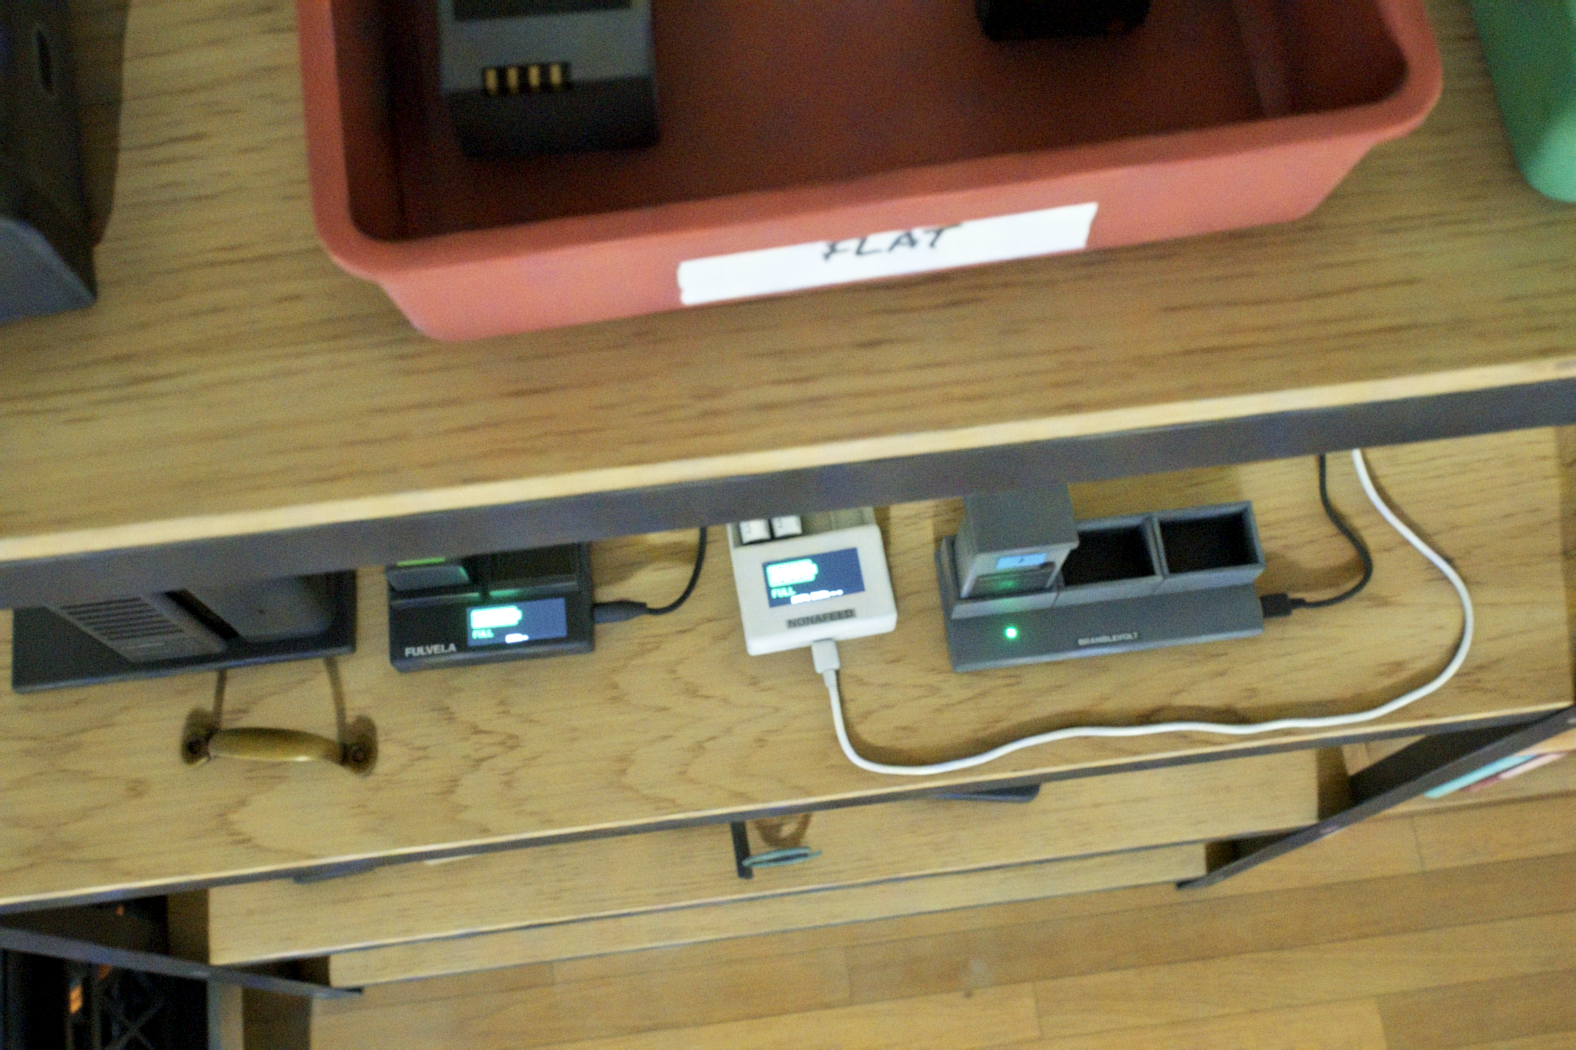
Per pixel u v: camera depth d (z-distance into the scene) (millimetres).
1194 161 328
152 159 389
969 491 407
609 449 367
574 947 1577
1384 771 1209
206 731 848
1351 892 1713
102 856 832
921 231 349
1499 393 388
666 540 884
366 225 337
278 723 853
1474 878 1718
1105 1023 1672
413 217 376
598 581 877
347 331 375
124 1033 1340
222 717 854
